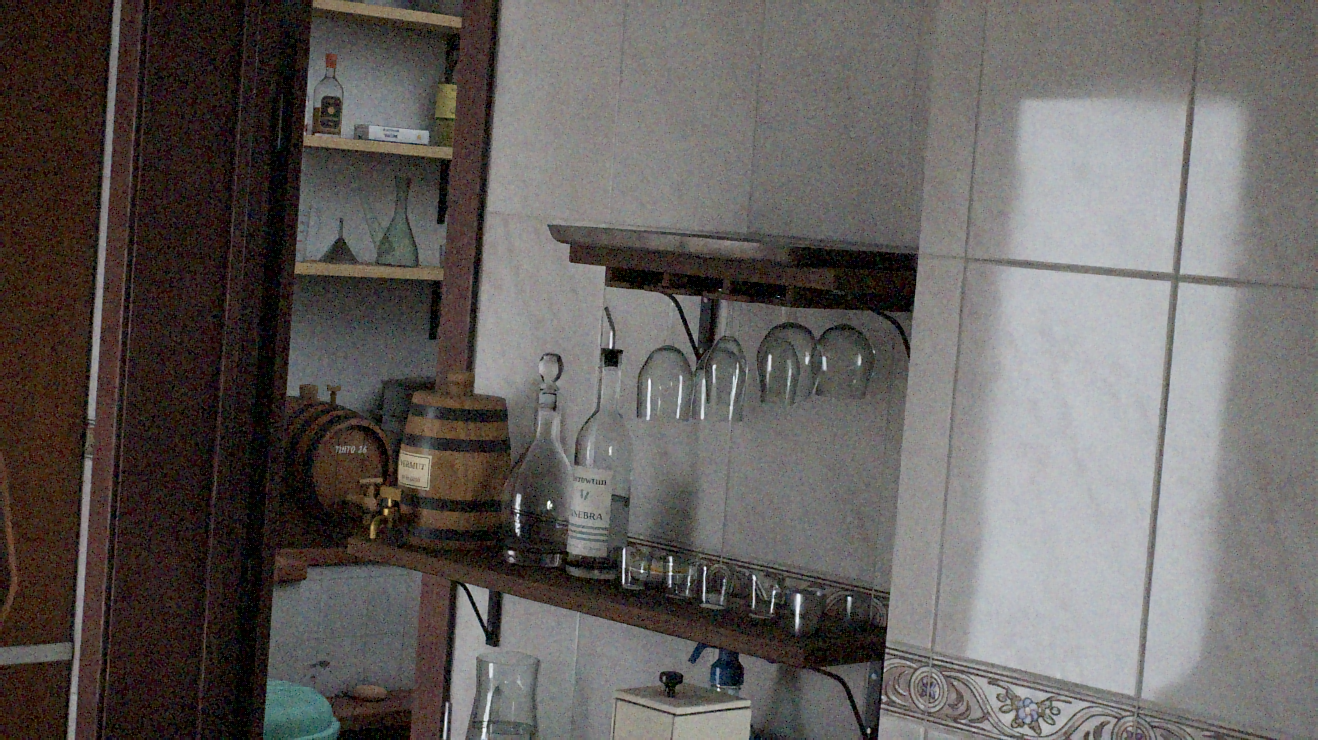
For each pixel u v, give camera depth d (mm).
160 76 4154
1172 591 2344
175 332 4224
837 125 3041
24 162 4121
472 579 3193
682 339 3228
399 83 6778
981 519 2507
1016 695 2473
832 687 3036
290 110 4352
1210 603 2314
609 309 3327
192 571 4295
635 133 3295
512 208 3471
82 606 4259
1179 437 2341
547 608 3409
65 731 4293
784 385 3099
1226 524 2303
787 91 3101
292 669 6029
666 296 3250
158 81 4153
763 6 3132
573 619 3371
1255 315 2284
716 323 3185
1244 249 2293
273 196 4399
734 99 3166
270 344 4392
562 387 3393
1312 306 2242
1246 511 2288
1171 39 2352
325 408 6283
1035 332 2462
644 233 2871
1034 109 2466
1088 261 2417
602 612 3019
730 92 3171
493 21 3491
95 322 4239
